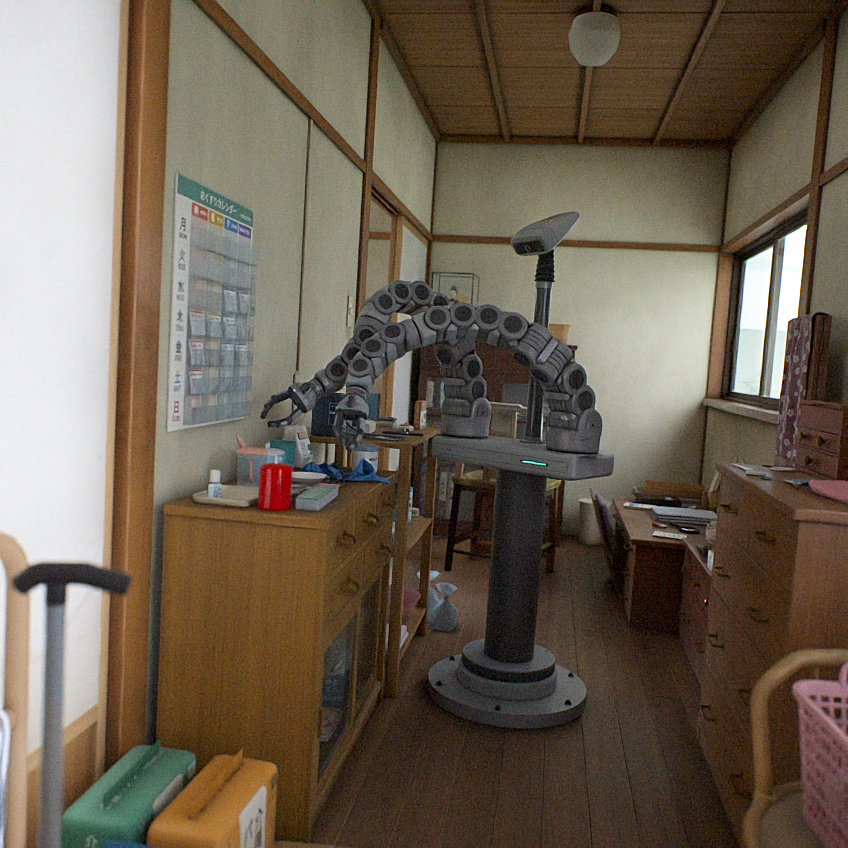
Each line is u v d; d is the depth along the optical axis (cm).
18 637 124.6
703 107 458.5
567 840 197.1
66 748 164.2
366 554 227.8
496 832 198.6
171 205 187.0
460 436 277.4
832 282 310.1
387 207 448.7
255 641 186.8
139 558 181.1
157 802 157.4
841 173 308.9
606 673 306.7
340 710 238.7
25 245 138.5
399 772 224.3
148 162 172.1
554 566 451.9
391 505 245.9
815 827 132.4
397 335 240.3
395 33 380.1
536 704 263.4
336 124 313.7
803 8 329.0
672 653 333.1
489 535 521.0
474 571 443.0
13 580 97.3
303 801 187.8
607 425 546.7
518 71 419.6
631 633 355.2
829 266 315.0
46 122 141.6
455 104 481.1
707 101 448.0
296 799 188.0
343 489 222.1
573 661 317.1
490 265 551.1
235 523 185.5
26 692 126.6
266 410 238.2
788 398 300.1
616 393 544.3
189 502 190.6
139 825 150.2
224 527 186.0
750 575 205.8
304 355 295.5
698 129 500.2
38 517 147.7
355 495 213.9
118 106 163.4
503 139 541.0
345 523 200.6
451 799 212.2
